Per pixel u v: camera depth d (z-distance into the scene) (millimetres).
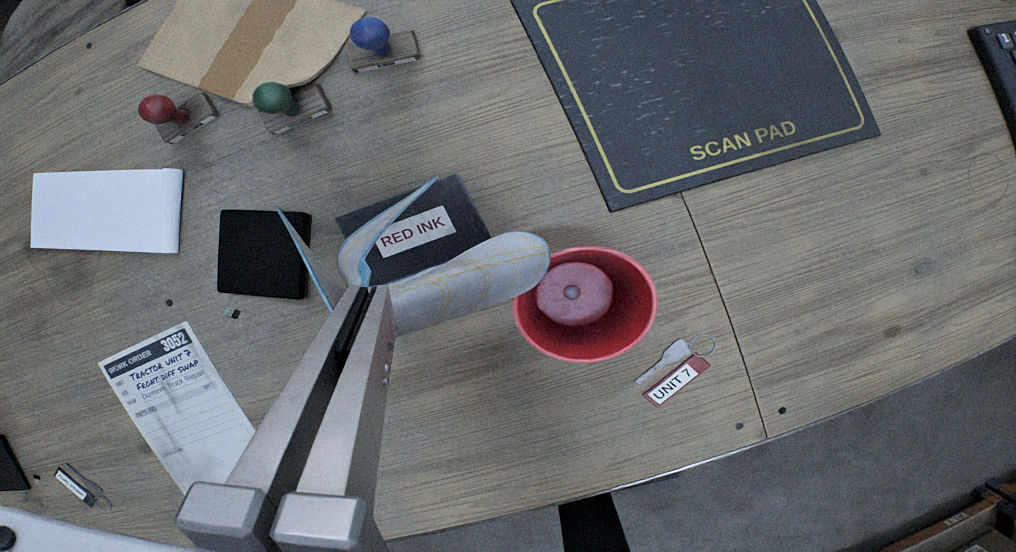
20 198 537
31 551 71
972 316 508
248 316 538
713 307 519
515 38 500
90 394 557
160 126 502
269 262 521
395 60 490
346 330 145
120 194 521
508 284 297
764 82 491
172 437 555
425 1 499
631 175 506
